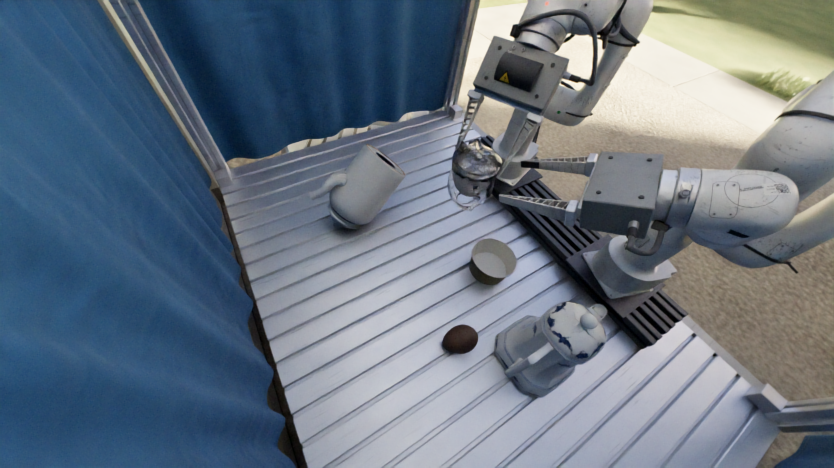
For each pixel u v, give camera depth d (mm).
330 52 854
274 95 868
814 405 569
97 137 308
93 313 227
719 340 1474
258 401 522
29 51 275
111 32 550
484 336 679
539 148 2273
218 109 813
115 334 243
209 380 374
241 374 471
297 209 850
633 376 653
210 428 319
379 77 989
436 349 654
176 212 488
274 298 692
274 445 517
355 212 728
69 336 200
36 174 220
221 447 340
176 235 426
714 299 1610
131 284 260
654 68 3290
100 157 310
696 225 363
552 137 2370
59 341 187
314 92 905
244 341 528
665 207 373
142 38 593
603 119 2588
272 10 716
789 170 339
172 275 387
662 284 744
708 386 653
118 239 289
